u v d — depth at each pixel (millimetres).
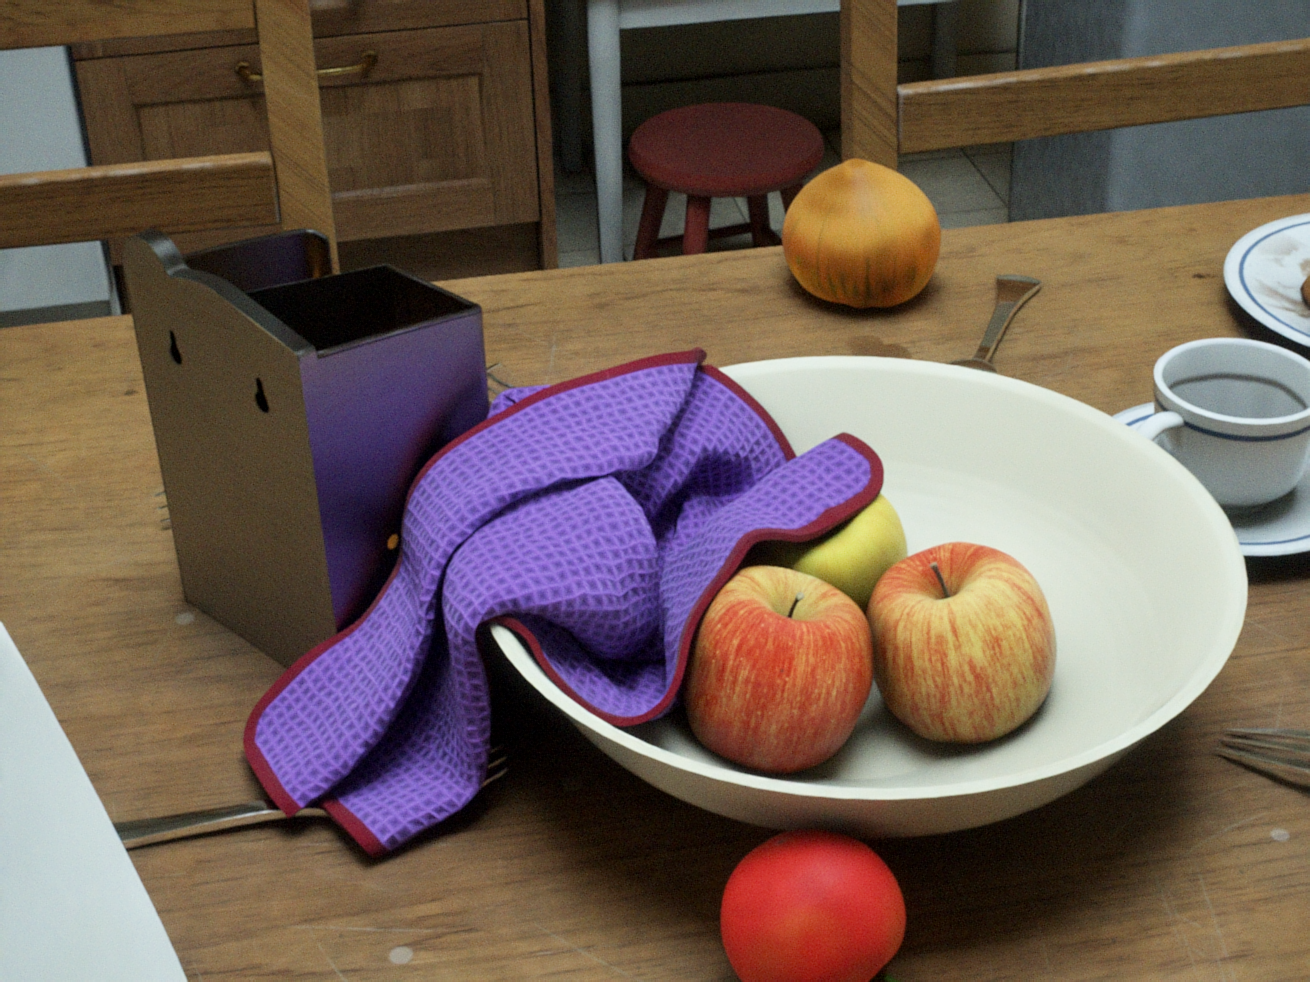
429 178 2618
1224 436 891
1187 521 797
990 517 873
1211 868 743
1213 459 901
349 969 711
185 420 833
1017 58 2807
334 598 807
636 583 764
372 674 783
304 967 713
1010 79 1393
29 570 931
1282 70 1444
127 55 2453
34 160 2485
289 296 812
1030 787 663
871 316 1125
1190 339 1094
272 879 752
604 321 1128
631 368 841
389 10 2479
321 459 773
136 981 444
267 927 730
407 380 792
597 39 2646
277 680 808
